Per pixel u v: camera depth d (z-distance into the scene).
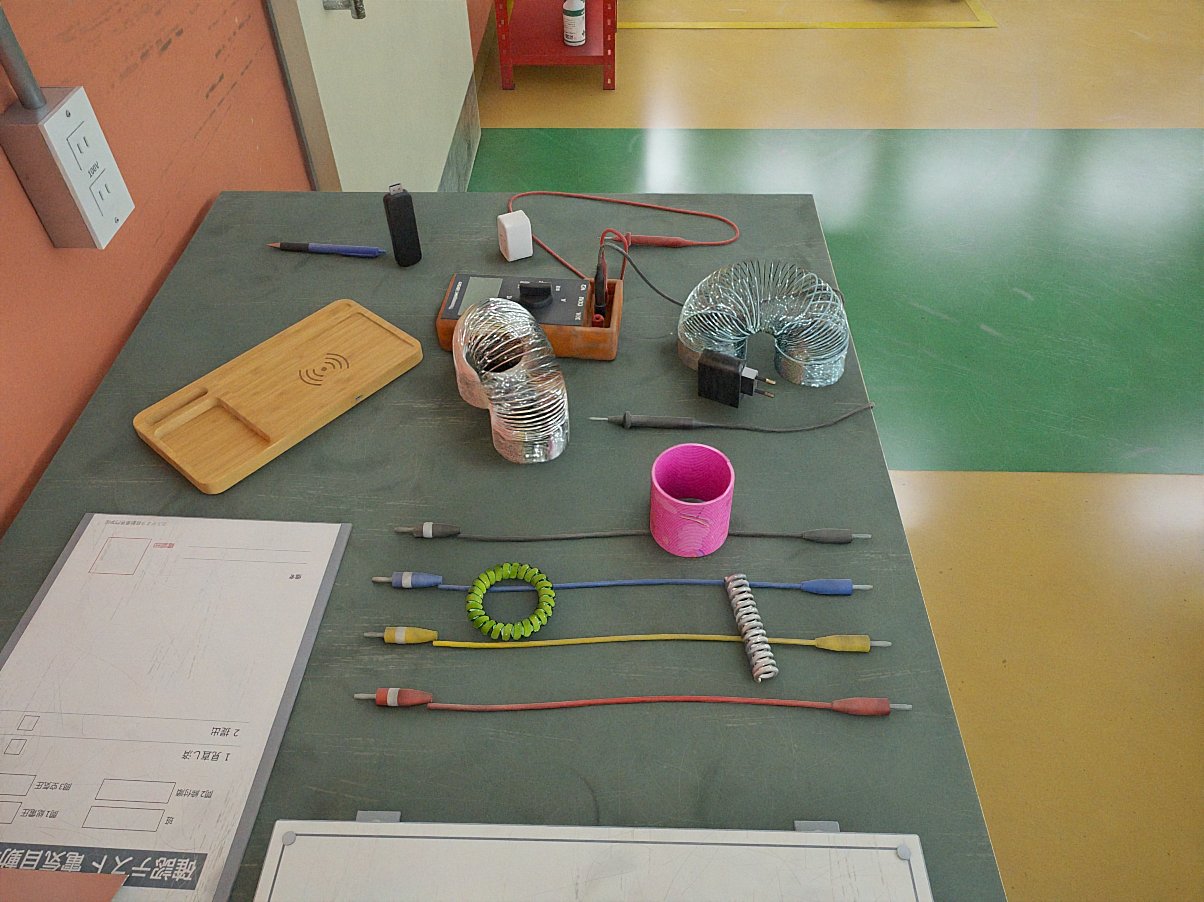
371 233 1.056
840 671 0.643
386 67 1.751
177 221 1.048
